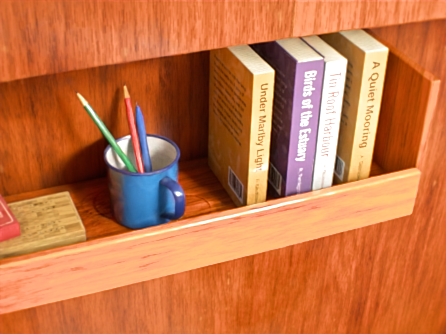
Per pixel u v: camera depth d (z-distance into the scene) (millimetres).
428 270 1287
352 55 805
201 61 880
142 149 831
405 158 884
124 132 892
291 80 770
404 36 979
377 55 786
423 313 1356
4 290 712
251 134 777
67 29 477
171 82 880
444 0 585
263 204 792
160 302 1071
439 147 1124
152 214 808
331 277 1190
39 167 872
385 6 565
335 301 1229
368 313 1285
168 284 1057
